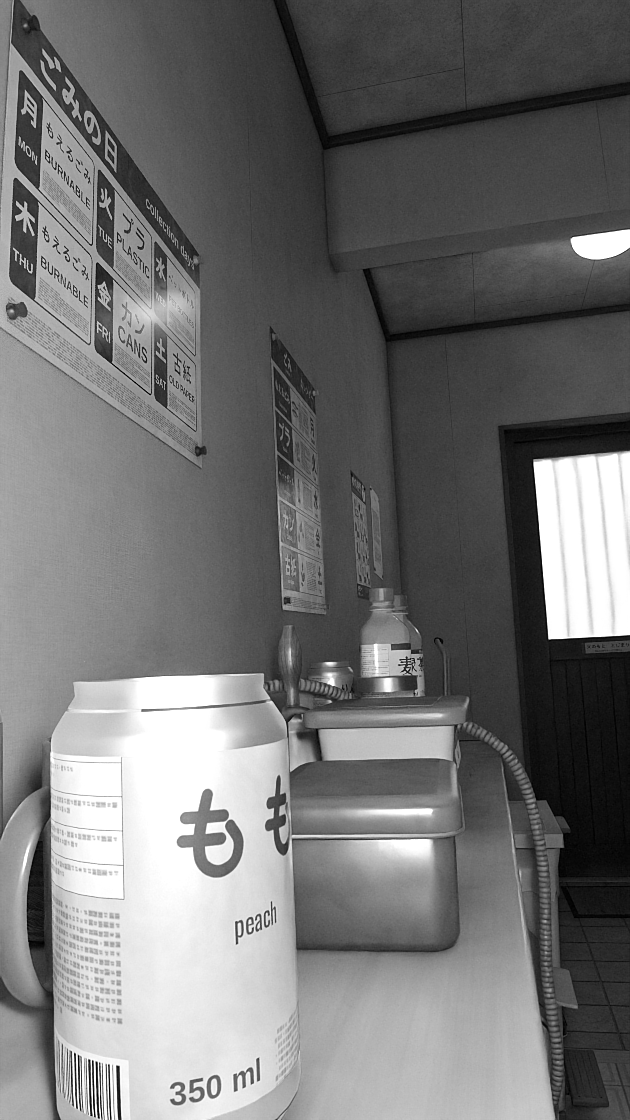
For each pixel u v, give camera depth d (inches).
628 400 123.21
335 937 12.33
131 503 29.72
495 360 129.07
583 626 123.85
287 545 53.35
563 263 110.50
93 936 6.98
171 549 33.29
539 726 122.84
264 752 7.64
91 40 28.81
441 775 14.57
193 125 40.07
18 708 21.54
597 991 79.00
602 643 122.24
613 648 121.76
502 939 12.63
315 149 77.00
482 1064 8.72
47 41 25.38
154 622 31.01
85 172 27.58
